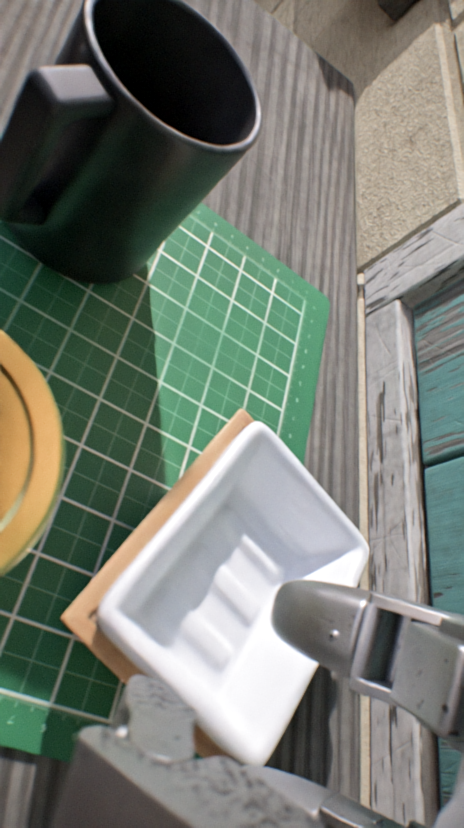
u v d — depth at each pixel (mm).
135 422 282
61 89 184
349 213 466
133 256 274
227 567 259
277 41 490
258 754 210
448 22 469
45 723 216
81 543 247
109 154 217
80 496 254
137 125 205
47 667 223
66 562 241
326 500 271
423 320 389
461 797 72
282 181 425
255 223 391
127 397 284
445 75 446
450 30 463
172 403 299
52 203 245
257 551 268
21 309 266
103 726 99
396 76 501
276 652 244
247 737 215
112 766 87
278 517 277
